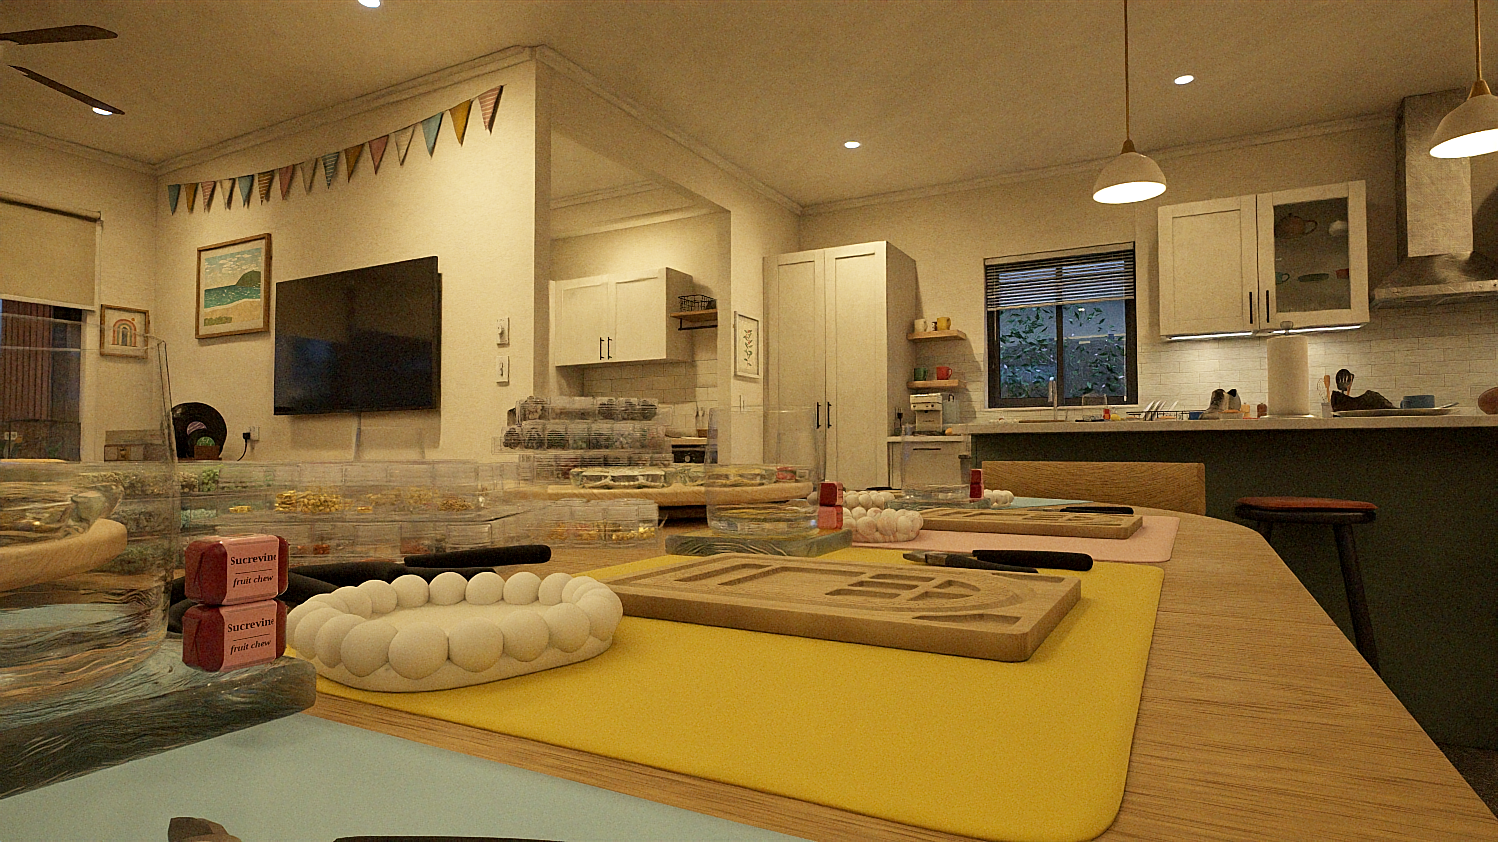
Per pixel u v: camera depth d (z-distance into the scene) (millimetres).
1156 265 4768
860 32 3413
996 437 2852
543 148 3555
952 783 170
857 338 5020
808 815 157
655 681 246
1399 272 3975
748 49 3555
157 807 159
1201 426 2321
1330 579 2380
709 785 172
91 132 4457
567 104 3699
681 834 147
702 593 350
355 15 3271
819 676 251
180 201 4879
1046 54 3606
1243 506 2328
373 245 4007
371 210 4022
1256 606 367
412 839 125
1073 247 4991
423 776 174
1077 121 4341
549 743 196
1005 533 680
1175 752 190
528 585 332
